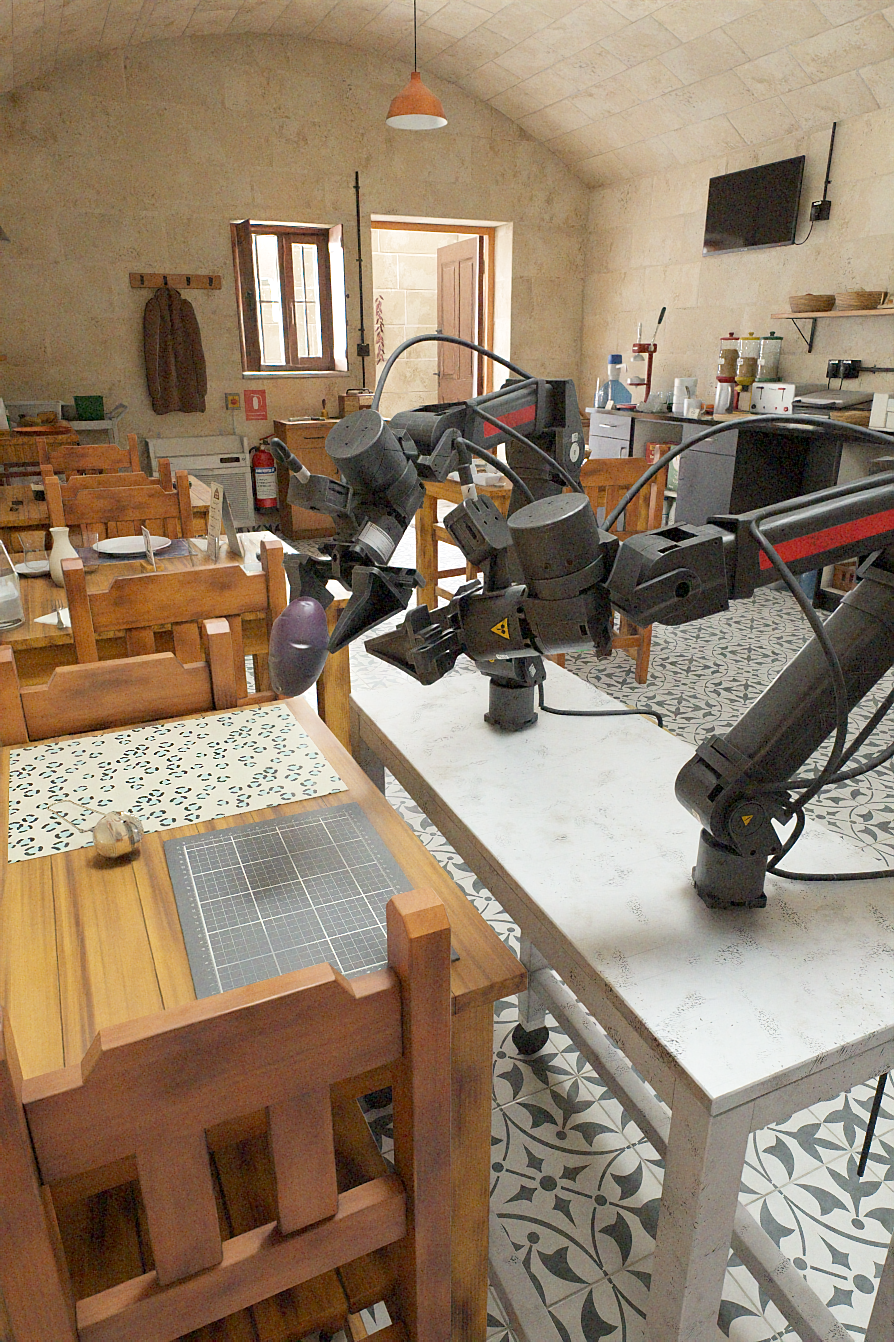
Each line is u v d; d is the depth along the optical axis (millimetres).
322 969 611
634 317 6125
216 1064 583
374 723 1166
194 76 5105
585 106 5409
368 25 5049
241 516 5863
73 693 1193
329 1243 687
